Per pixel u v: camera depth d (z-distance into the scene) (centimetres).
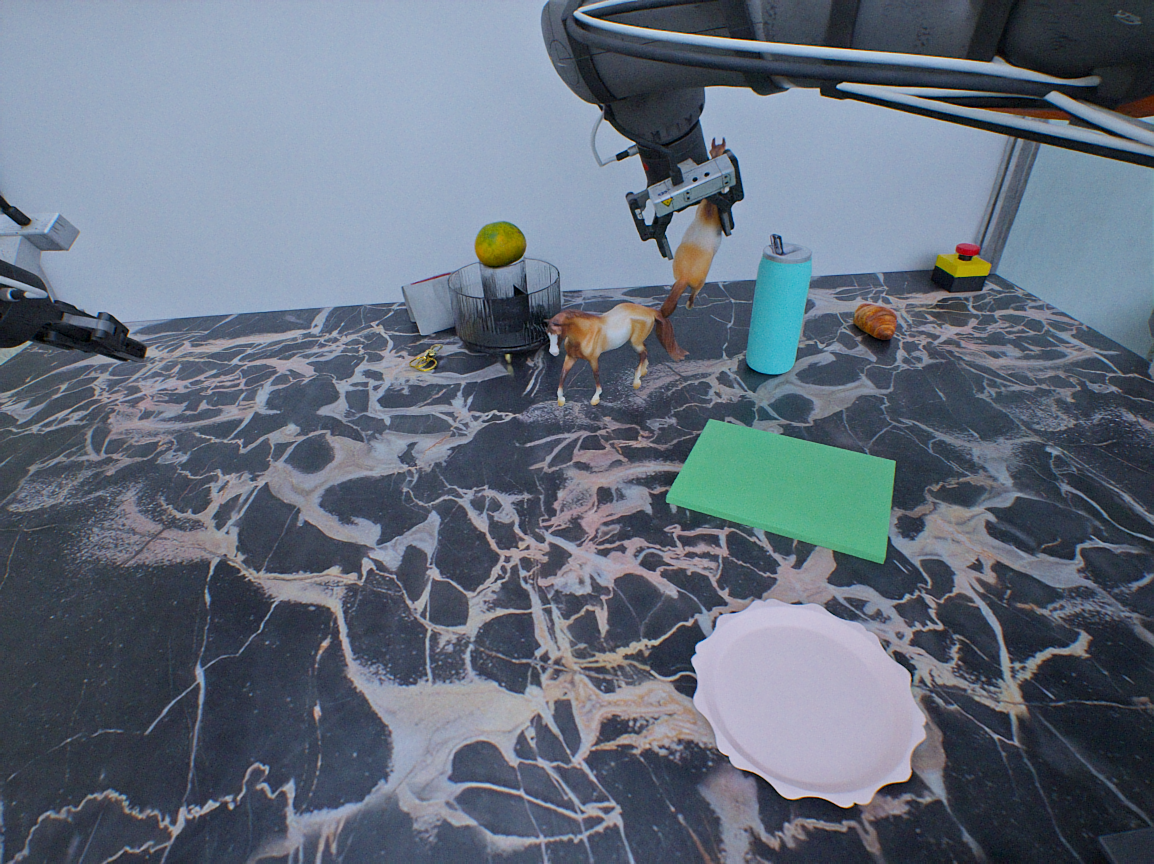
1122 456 72.0
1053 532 62.1
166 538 66.0
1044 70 31.3
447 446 78.5
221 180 103.3
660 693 49.2
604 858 39.5
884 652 50.0
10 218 52.0
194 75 94.1
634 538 63.8
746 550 61.8
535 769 44.5
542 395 88.1
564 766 44.6
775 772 43.5
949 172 112.9
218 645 54.3
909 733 44.4
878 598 56.2
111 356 64.3
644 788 43.1
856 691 48.5
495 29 94.3
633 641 53.4
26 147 97.4
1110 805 40.6
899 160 110.9
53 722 48.3
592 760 44.9
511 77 98.3
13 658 53.5
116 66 92.3
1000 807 40.9
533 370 94.3
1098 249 143.6
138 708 49.3
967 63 30.2
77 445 81.6
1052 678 48.7
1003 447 74.3
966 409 81.5
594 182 109.0
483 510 68.2
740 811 41.6
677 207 65.7
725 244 117.6
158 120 97.2
